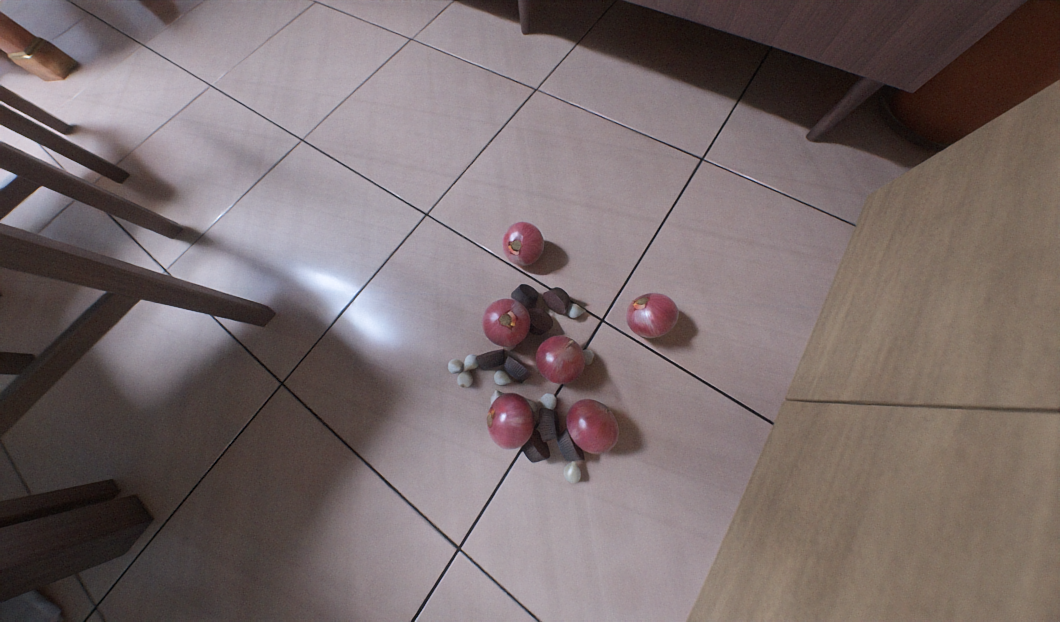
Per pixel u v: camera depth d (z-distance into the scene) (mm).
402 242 552
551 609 365
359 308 514
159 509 435
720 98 602
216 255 574
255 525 419
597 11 718
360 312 512
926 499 189
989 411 185
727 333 454
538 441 403
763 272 480
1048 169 229
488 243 536
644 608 359
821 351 343
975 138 311
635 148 578
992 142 289
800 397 333
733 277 482
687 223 518
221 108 713
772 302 464
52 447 477
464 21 744
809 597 216
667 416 425
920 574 172
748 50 640
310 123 670
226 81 744
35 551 324
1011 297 207
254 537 415
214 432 465
